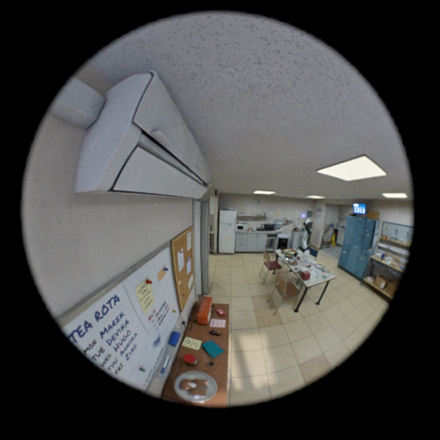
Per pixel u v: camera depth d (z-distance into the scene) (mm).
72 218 129
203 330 754
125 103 109
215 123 450
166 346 358
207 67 159
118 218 294
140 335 233
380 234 1064
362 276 1248
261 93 243
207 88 242
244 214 4947
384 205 974
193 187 564
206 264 2242
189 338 635
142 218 426
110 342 94
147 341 250
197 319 832
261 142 595
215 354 475
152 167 220
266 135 510
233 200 5169
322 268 1719
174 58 114
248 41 68
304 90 170
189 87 232
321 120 267
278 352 700
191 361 346
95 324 91
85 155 121
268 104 288
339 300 1179
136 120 116
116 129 112
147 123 142
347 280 1629
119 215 299
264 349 826
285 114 318
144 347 211
